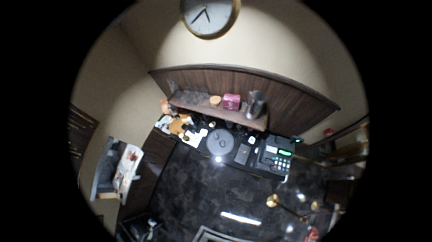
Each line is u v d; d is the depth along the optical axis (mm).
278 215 953
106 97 411
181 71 648
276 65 360
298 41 180
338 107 230
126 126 748
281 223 831
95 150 346
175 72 679
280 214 953
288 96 456
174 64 630
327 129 441
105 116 449
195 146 1000
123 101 629
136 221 643
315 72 242
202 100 779
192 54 497
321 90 287
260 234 800
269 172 741
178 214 1164
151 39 382
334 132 402
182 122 1195
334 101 257
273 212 1018
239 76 515
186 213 1185
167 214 1144
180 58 553
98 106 346
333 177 890
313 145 724
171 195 1388
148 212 1034
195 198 1359
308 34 120
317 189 950
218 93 756
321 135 549
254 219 1019
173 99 854
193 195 1392
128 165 812
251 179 1454
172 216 1128
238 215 1115
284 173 641
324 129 474
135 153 934
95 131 349
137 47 453
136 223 616
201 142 1018
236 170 1583
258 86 519
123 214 515
